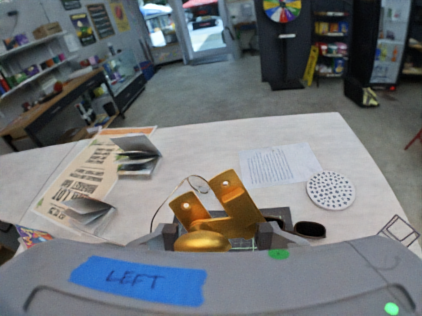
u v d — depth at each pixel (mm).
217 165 464
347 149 416
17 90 1588
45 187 530
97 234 365
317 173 376
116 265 73
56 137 2175
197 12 4187
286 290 59
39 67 1853
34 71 1602
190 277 69
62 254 75
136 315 51
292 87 2592
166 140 586
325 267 67
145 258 80
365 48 1945
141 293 59
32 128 1363
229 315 51
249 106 2424
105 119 2594
